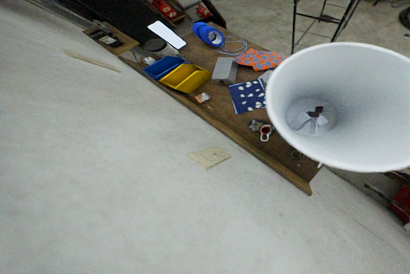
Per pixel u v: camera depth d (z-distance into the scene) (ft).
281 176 1.330
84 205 0.346
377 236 1.313
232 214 0.582
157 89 1.654
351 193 2.633
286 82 0.917
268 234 0.593
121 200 0.401
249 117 1.773
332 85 1.299
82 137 0.515
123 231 0.343
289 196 1.036
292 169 1.521
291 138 0.532
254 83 1.955
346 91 1.272
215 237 0.456
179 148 0.801
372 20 6.614
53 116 0.527
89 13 5.141
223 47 2.271
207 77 1.993
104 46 2.066
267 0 7.388
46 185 0.341
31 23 1.295
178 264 0.345
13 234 0.255
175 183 0.562
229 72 1.819
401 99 0.788
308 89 1.469
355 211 1.667
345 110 1.495
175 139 0.865
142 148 0.636
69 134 0.497
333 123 1.702
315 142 1.075
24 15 1.389
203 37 2.000
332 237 0.855
